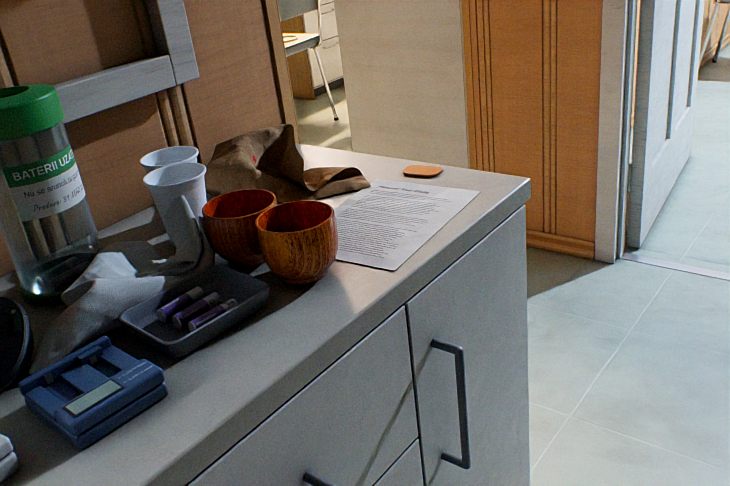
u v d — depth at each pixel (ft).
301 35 12.628
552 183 7.484
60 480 1.653
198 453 1.728
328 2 14.349
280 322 2.155
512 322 3.056
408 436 2.530
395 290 2.281
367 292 2.254
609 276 7.193
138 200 3.088
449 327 2.616
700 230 7.825
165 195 2.579
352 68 8.473
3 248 2.662
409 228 2.625
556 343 6.298
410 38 7.801
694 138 10.278
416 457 2.607
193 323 2.097
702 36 13.294
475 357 2.836
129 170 3.024
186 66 3.052
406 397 2.466
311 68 14.332
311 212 2.444
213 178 3.018
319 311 2.186
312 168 3.162
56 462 1.710
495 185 2.897
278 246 2.240
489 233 2.736
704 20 13.192
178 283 2.303
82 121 2.813
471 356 2.806
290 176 3.104
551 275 7.342
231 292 2.336
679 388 5.592
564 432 5.309
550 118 7.199
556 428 5.356
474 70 7.485
